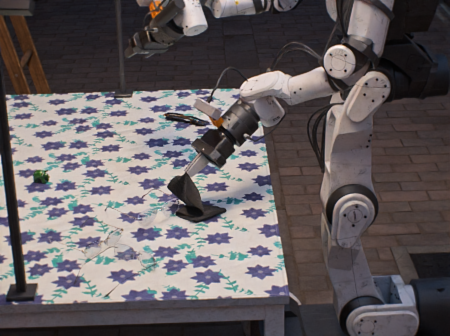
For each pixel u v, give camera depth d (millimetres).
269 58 6260
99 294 2137
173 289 2151
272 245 2331
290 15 7258
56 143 2965
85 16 7358
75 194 2622
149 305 2115
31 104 3299
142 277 2202
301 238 3971
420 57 2570
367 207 2686
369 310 2813
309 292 3574
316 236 3985
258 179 2688
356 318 2815
